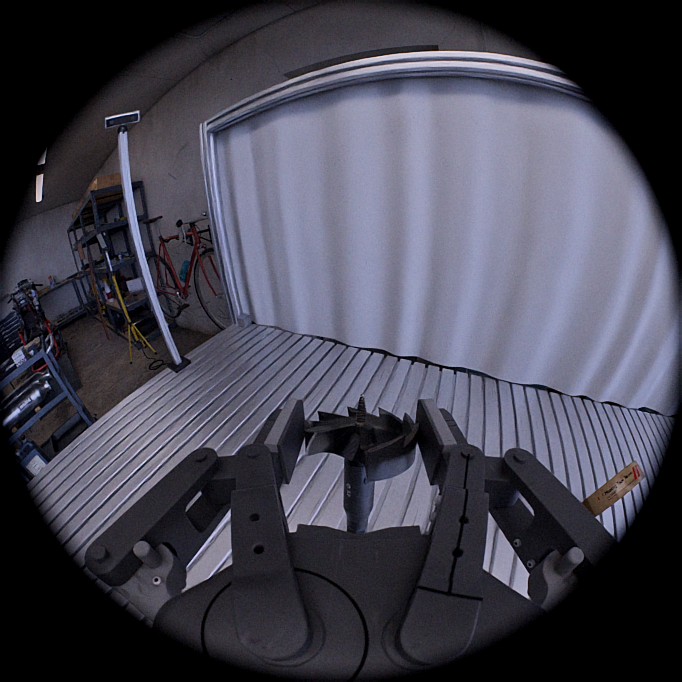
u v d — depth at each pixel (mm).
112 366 1914
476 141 324
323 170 495
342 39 648
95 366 1907
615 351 344
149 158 1543
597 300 336
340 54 710
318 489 343
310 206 557
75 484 261
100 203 1809
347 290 621
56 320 2954
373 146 419
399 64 260
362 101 366
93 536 190
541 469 53
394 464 90
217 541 254
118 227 2182
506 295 453
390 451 89
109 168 1896
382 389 542
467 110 295
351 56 718
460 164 364
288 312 755
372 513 305
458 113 307
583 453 305
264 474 65
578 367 412
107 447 364
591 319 359
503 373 524
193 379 586
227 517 291
